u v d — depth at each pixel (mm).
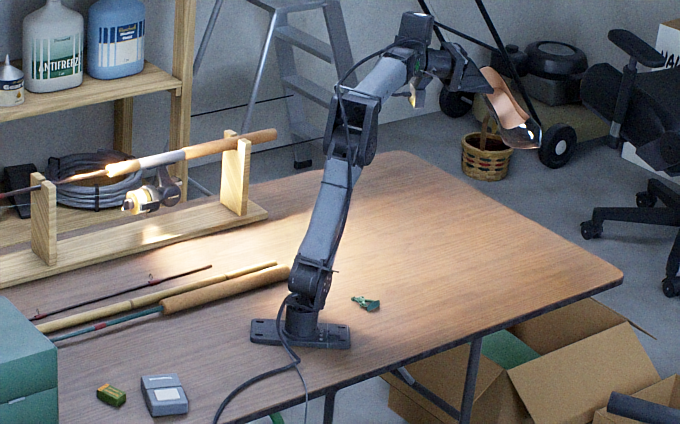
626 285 4534
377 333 2668
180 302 2661
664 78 4851
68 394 2386
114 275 2780
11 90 4026
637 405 1915
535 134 2779
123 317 2599
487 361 3390
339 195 2588
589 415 3402
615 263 4671
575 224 4919
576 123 5422
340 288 2815
